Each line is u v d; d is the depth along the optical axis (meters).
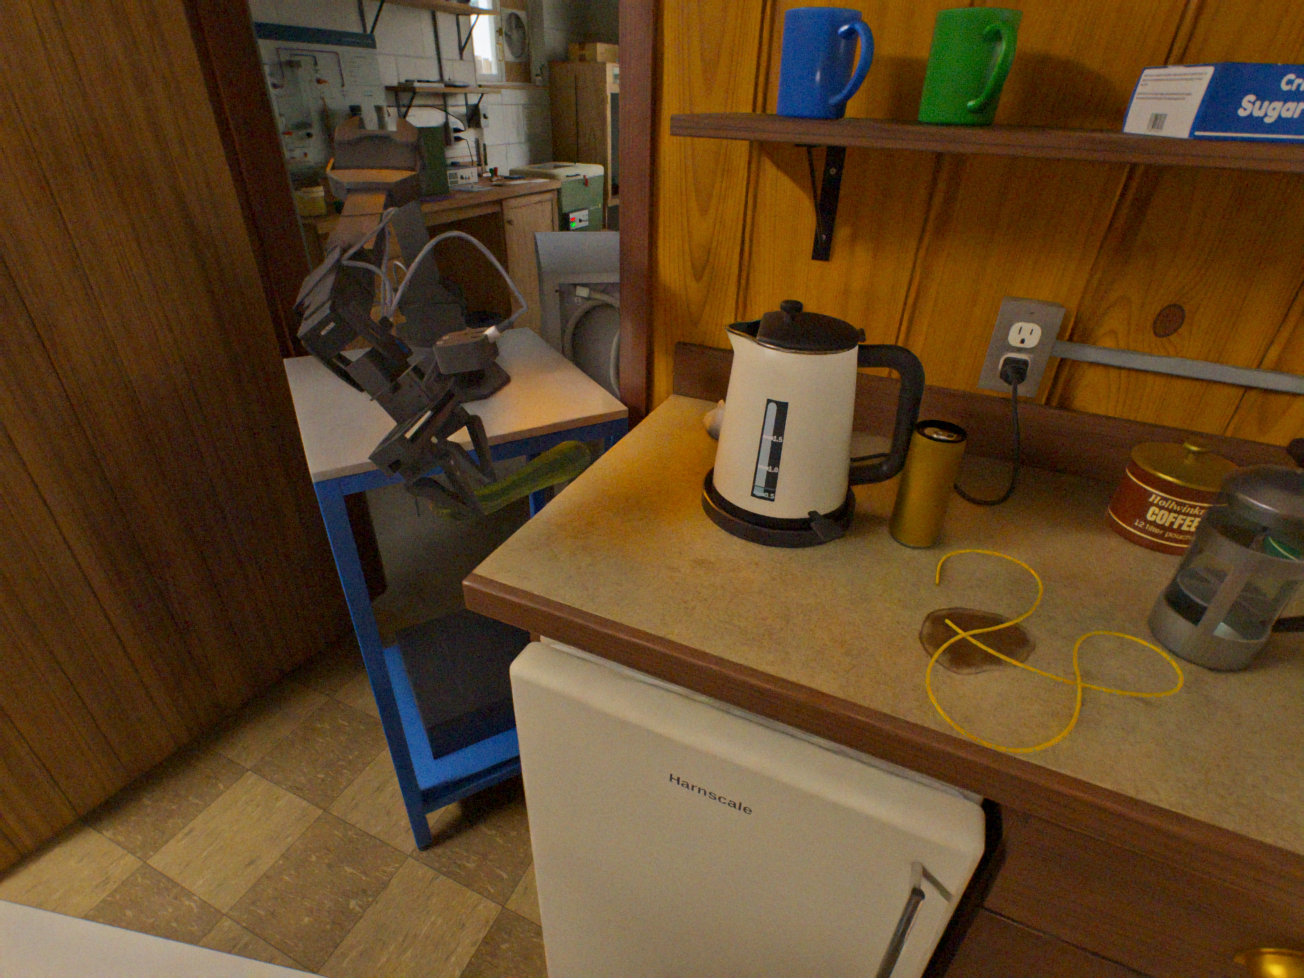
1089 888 0.538
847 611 0.635
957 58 0.639
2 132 0.983
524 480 0.682
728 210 0.924
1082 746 0.510
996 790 0.502
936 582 0.673
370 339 0.584
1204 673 0.580
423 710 1.321
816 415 0.663
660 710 0.657
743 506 0.725
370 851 1.328
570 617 0.616
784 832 0.638
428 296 1.026
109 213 1.120
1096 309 0.803
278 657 1.668
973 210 0.804
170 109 1.153
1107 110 0.711
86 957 0.389
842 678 0.562
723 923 0.764
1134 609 0.651
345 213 0.693
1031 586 0.677
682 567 0.686
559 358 1.255
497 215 3.314
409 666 1.419
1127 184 0.735
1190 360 0.777
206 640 1.488
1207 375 0.774
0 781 1.219
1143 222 0.743
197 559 1.419
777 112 0.726
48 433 1.134
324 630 1.770
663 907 0.805
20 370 1.078
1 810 1.233
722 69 0.845
